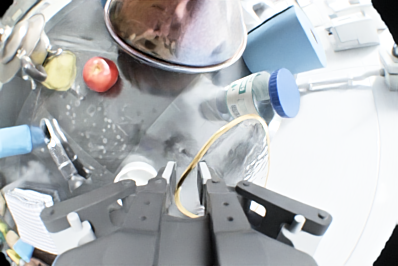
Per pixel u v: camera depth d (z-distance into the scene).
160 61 0.168
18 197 0.091
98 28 0.185
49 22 0.115
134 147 0.241
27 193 0.120
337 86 0.199
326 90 0.231
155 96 0.249
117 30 0.128
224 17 0.127
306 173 0.186
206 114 0.291
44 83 0.151
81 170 0.201
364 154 0.090
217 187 0.070
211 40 0.149
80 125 0.198
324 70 0.262
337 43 0.199
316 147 0.195
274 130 0.315
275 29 0.198
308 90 0.294
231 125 0.105
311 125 0.233
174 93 0.262
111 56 0.208
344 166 0.122
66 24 0.145
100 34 0.190
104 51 0.201
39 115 0.154
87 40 0.180
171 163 0.112
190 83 0.273
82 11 0.155
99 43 0.193
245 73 0.328
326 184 0.138
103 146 0.218
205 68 0.194
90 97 0.202
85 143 0.204
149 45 0.141
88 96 0.200
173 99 0.262
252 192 0.062
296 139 0.252
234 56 0.214
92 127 0.208
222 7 0.114
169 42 0.140
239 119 0.107
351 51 0.157
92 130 0.208
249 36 0.283
